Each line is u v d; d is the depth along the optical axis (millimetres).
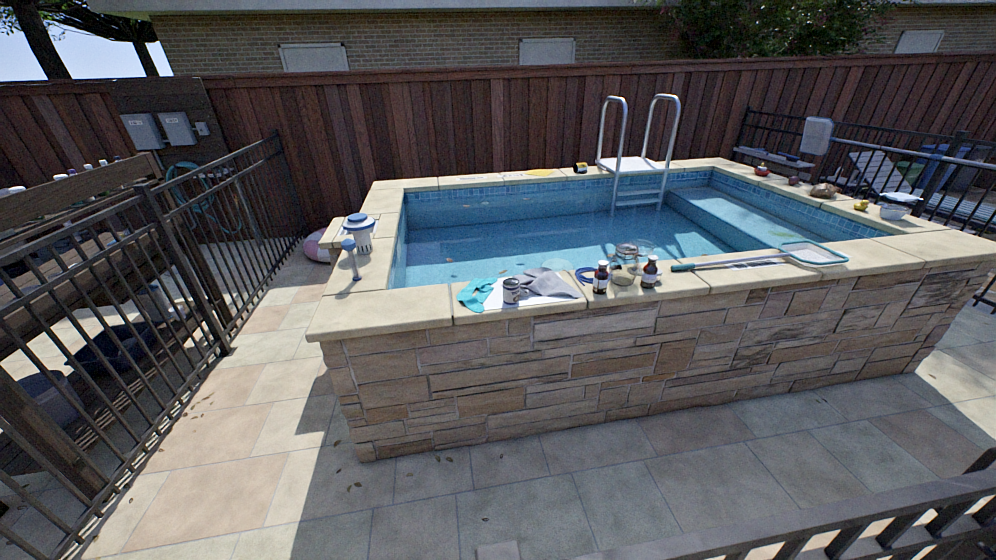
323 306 1661
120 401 2010
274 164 4310
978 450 1952
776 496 1775
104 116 3811
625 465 1932
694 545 522
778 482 1835
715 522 1683
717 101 4800
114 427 2228
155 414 2305
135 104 3608
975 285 2089
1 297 1844
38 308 1626
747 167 3567
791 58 4631
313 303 3358
